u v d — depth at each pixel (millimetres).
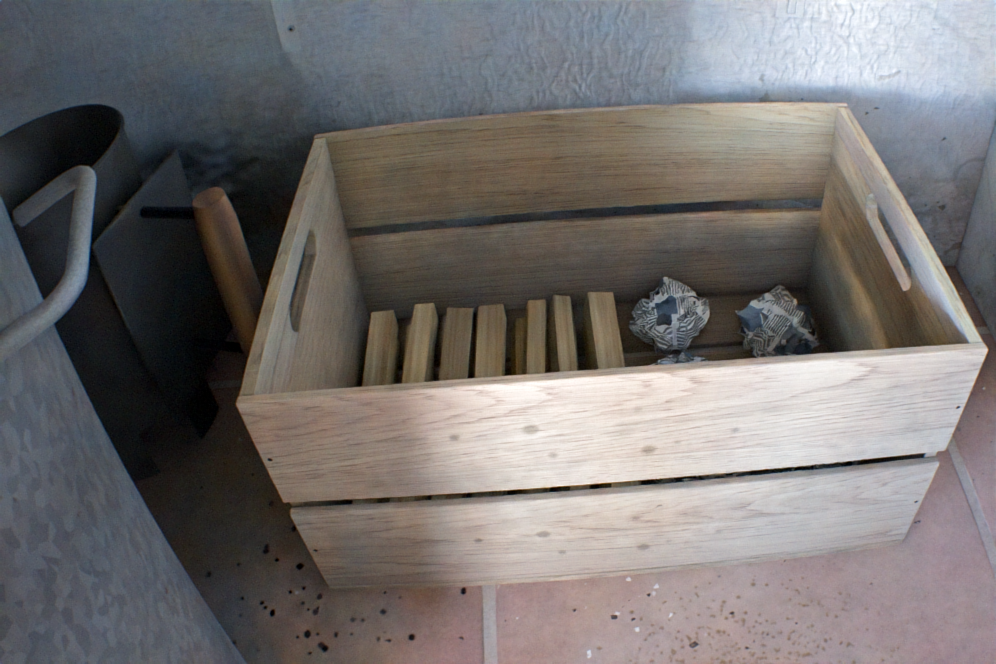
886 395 463
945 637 536
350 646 544
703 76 633
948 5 587
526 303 746
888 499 542
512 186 655
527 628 554
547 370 669
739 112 620
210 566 583
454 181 646
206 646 397
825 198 677
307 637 545
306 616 558
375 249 687
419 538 528
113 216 507
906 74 637
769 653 537
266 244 713
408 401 434
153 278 534
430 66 607
